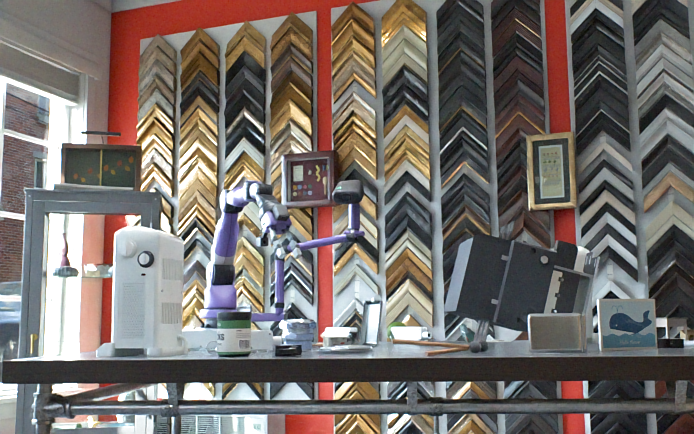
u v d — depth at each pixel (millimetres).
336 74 3753
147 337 1493
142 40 4218
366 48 3701
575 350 1454
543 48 3426
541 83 3388
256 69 3913
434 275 3480
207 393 3819
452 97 3528
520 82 3418
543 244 3290
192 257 3942
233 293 2248
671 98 3210
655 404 1370
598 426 3140
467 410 1387
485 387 3320
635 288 3173
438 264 3480
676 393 1360
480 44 3514
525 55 3421
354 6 3743
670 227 3152
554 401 1383
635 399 1379
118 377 1370
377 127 3664
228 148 3915
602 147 3269
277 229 1891
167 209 3995
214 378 1361
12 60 3648
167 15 4192
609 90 3282
